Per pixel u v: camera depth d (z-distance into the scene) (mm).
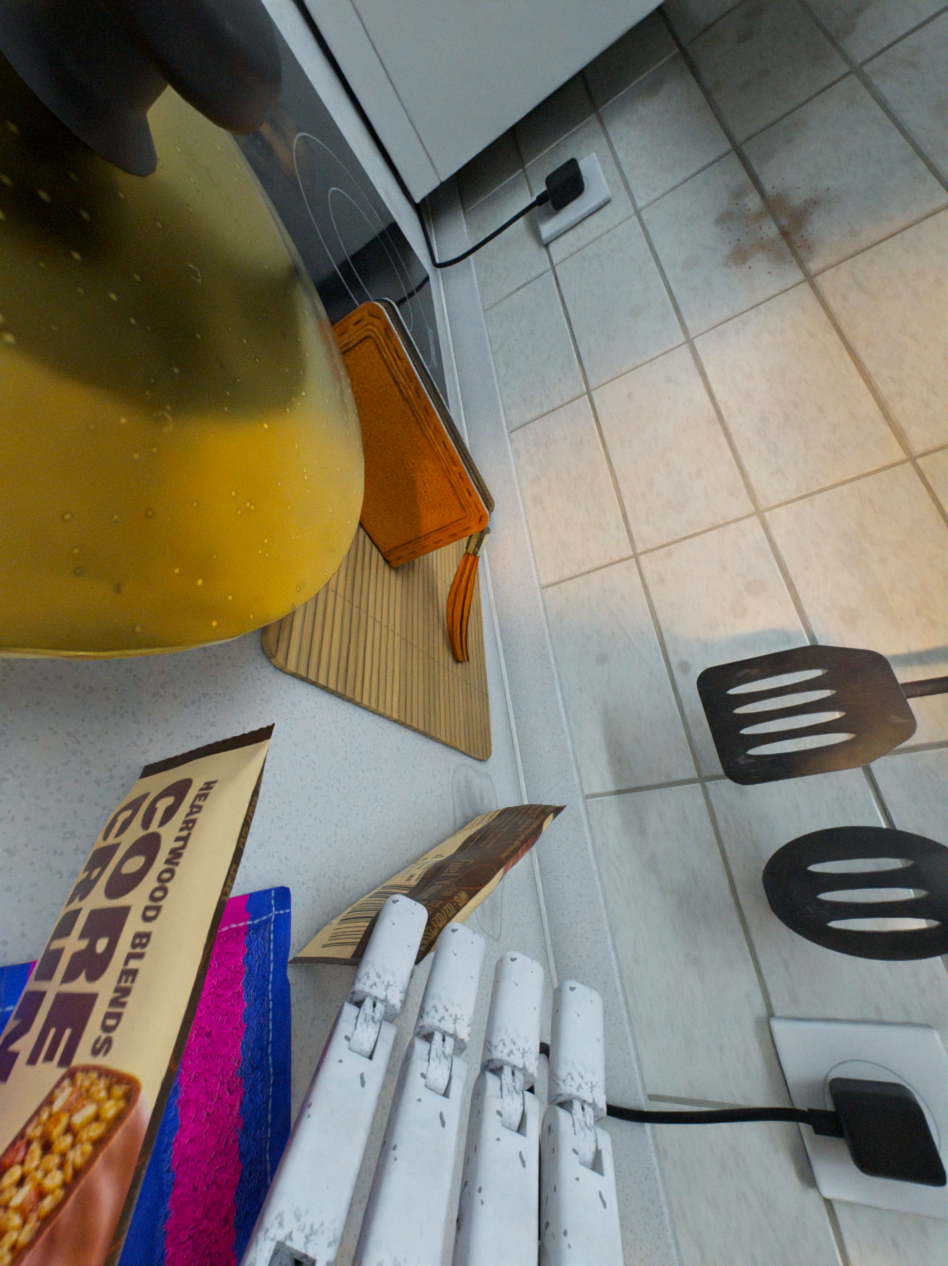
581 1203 107
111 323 76
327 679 239
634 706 407
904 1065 277
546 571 480
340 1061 111
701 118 529
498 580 485
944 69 417
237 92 73
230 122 76
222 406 92
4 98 68
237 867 115
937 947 245
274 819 195
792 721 351
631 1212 313
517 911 351
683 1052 334
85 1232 77
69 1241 76
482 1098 119
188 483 86
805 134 464
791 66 491
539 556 489
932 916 244
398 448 268
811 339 413
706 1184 312
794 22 502
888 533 352
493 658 446
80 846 138
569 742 410
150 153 87
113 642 76
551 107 657
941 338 367
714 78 534
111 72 74
